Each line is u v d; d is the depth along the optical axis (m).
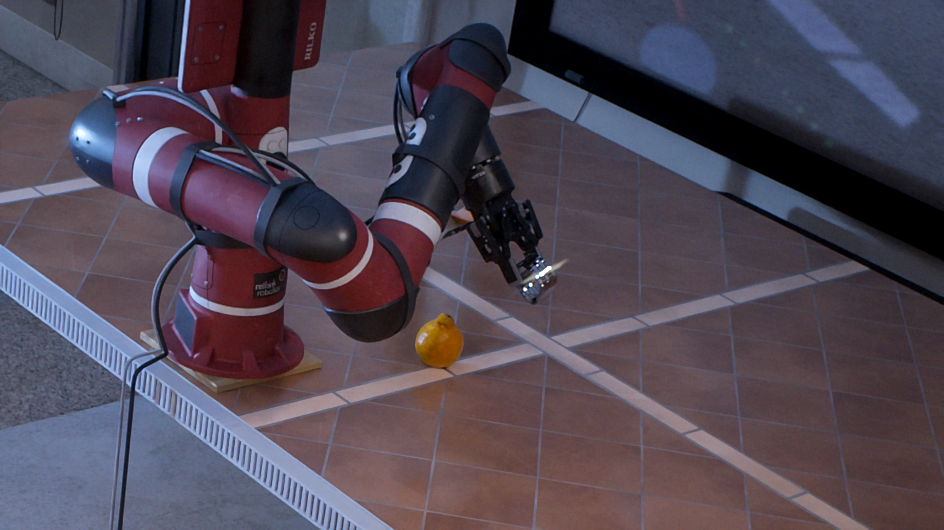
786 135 4.714
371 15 5.677
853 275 3.833
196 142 2.965
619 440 3.224
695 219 3.979
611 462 3.164
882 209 4.528
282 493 3.077
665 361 3.465
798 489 3.152
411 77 3.187
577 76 5.092
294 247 2.829
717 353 3.509
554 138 4.257
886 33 4.463
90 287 3.484
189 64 3.051
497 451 3.158
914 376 3.510
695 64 4.864
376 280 2.879
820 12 4.576
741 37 4.749
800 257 3.878
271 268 3.215
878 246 4.608
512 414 3.260
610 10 5.022
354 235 2.823
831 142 4.627
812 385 3.445
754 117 4.770
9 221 3.669
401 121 3.270
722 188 4.898
